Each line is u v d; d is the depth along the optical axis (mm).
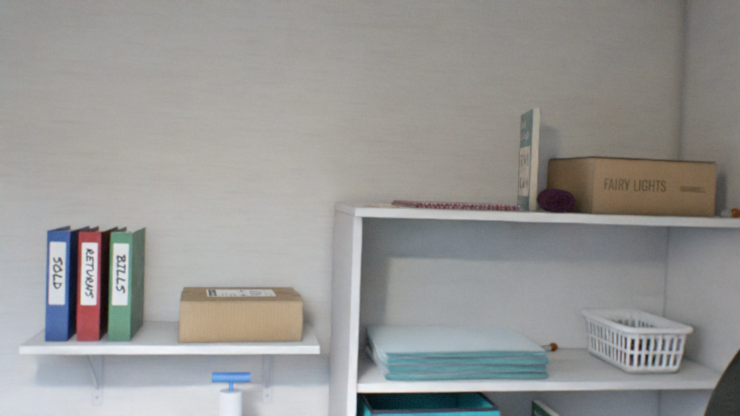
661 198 1592
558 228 1855
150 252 1722
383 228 1782
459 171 1836
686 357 1804
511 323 1846
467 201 1842
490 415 1539
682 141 1914
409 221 1792
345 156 1787
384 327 1726
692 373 1656
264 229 1763
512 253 1838
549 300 1859
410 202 1574
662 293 1909
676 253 1860
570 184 1661
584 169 1598
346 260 1531
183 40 1714
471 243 1820
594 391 1890
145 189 1714
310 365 1795
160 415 1742
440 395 1806
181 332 1510
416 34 1803
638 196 1581
